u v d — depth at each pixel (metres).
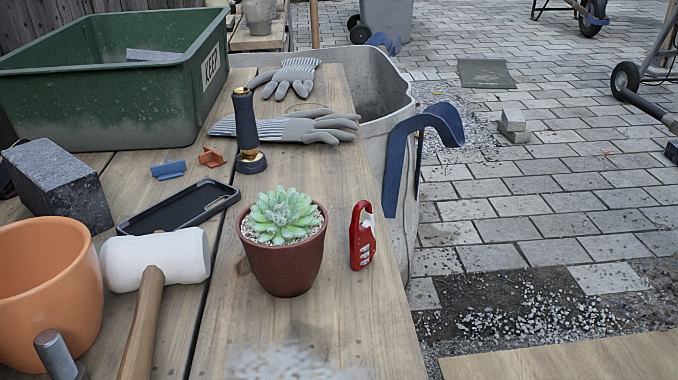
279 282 0.457
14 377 0.406
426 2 6.115
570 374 1.305
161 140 0.776
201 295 0.491
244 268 0.524
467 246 1.819
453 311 1.542
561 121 2.787
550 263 1.715
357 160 0.731
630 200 2.050
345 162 0.727
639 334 1.412
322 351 0.423
